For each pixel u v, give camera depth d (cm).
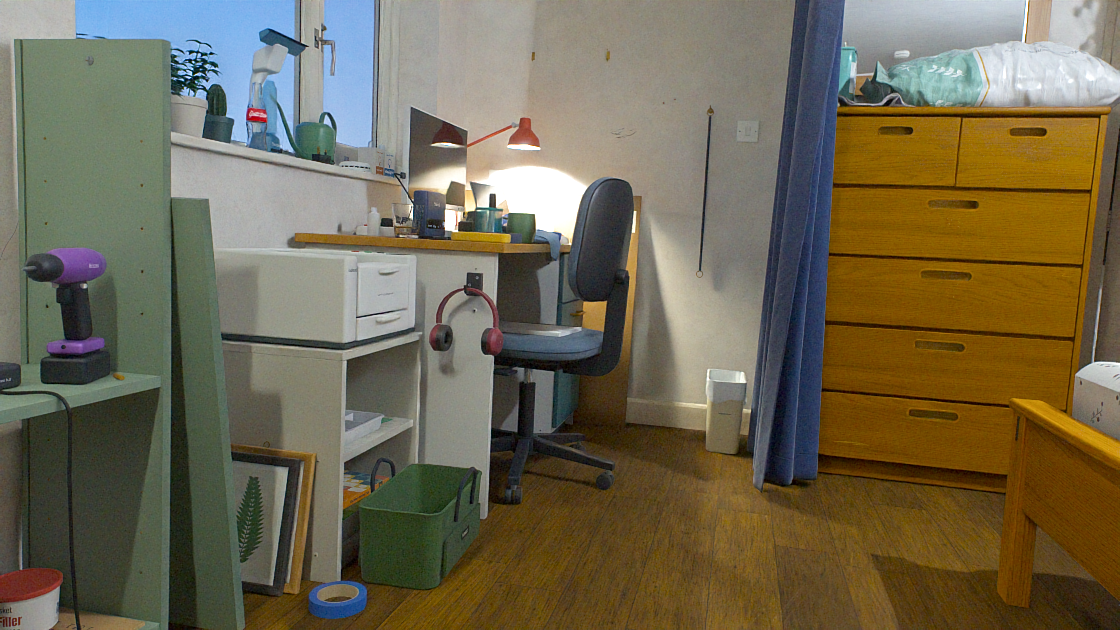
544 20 323.9
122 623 130.4
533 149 329.3
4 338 133.8
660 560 186.4
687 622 156.6
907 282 252.2
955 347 254.6
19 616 123.8
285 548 160.0
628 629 152.6
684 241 317.6
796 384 240.1
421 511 197.8
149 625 131.3
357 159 283.6
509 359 223.0
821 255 242.7
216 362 132.8
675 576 177.9
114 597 133.9
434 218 220.6
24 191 131.8
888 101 256.6
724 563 186.6
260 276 167.1
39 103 129.6
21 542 139.9
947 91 249.0
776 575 181.4
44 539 136.4
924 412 258.4
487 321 202.9
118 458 131.5
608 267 225.4
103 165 127.7
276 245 207.9
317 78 251.9
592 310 323.2
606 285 226.6
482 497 207.1
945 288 249.7
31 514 136.6
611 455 275.6
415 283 196.8
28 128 130.5
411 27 305.8
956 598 174.6
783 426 242.7
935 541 208.7
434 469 196.8
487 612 156.6
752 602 167.0
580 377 323.6
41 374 117.9
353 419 192.1
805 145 226.4
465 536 180.0
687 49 311.4
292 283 165.5
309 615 152.3
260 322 168.0
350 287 164.3
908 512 231.0
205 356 132.6
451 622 152.0
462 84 331.3
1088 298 283.8
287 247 212.9
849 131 252.7
